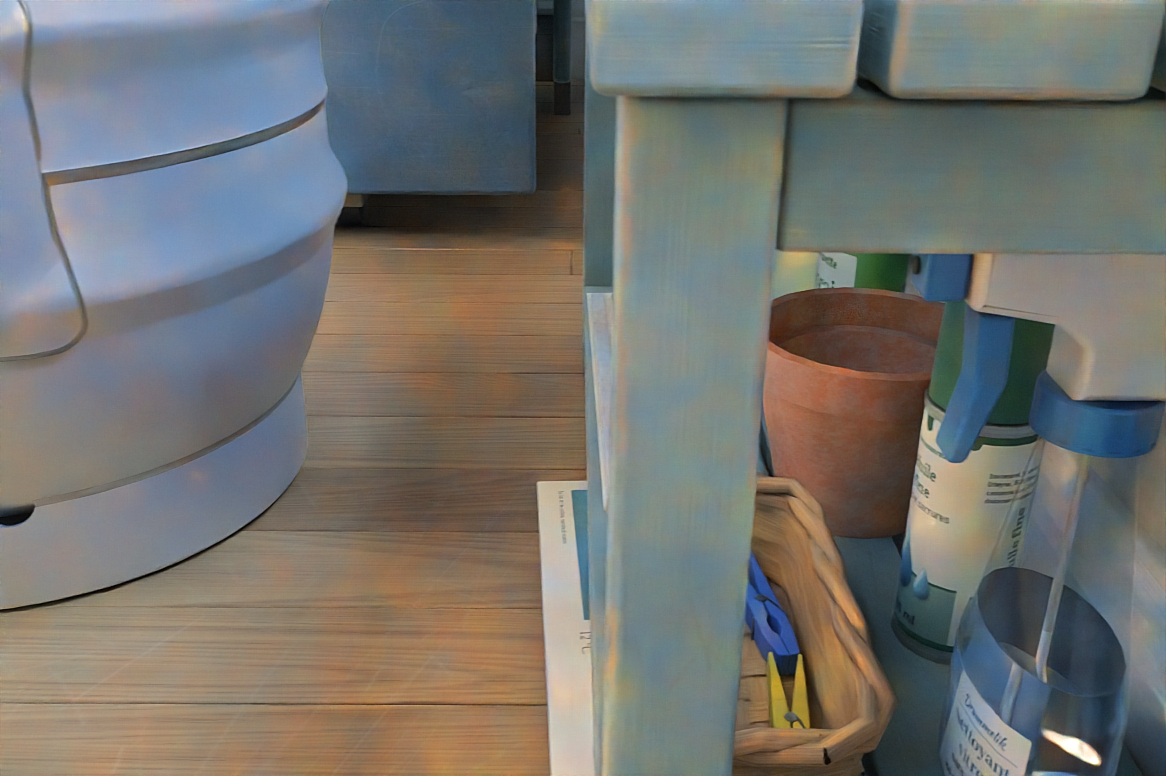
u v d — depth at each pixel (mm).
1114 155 214
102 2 482
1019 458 411
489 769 499
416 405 827
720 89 195
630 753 269
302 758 504
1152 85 207
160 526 620
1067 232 220
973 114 210
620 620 253
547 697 536
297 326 649
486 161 1130
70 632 583
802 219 218
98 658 565
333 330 955
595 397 666
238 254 566
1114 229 220
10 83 473
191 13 510
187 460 619
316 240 634
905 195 216
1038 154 213
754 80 194
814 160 214
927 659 452
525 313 995
